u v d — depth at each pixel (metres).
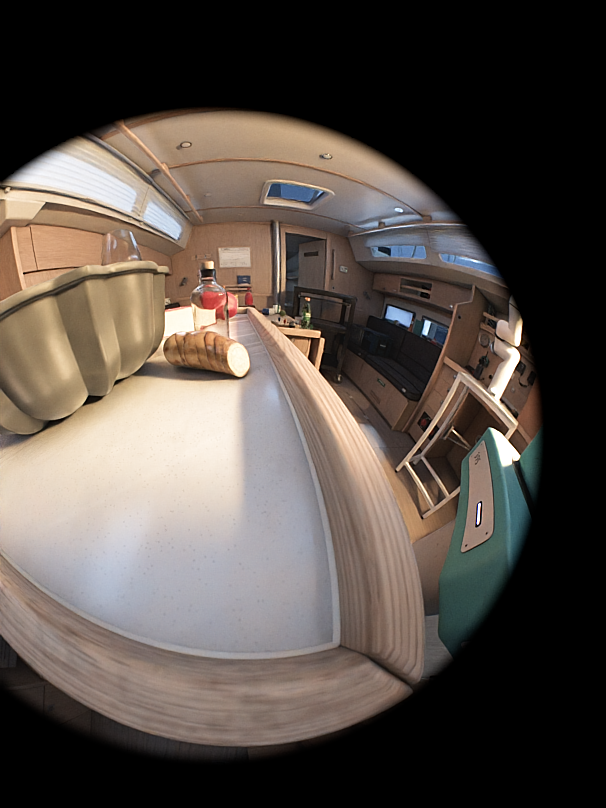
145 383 0.151
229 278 1.851
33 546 0.051
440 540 0.115
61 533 0.058
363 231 0.709
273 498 0.068
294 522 0.060
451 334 0.478
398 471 0.948
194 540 0.059
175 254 1.634
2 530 0.053
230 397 0.122
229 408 0.113
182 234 1.253
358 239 0.944
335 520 0.051
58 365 0.079
